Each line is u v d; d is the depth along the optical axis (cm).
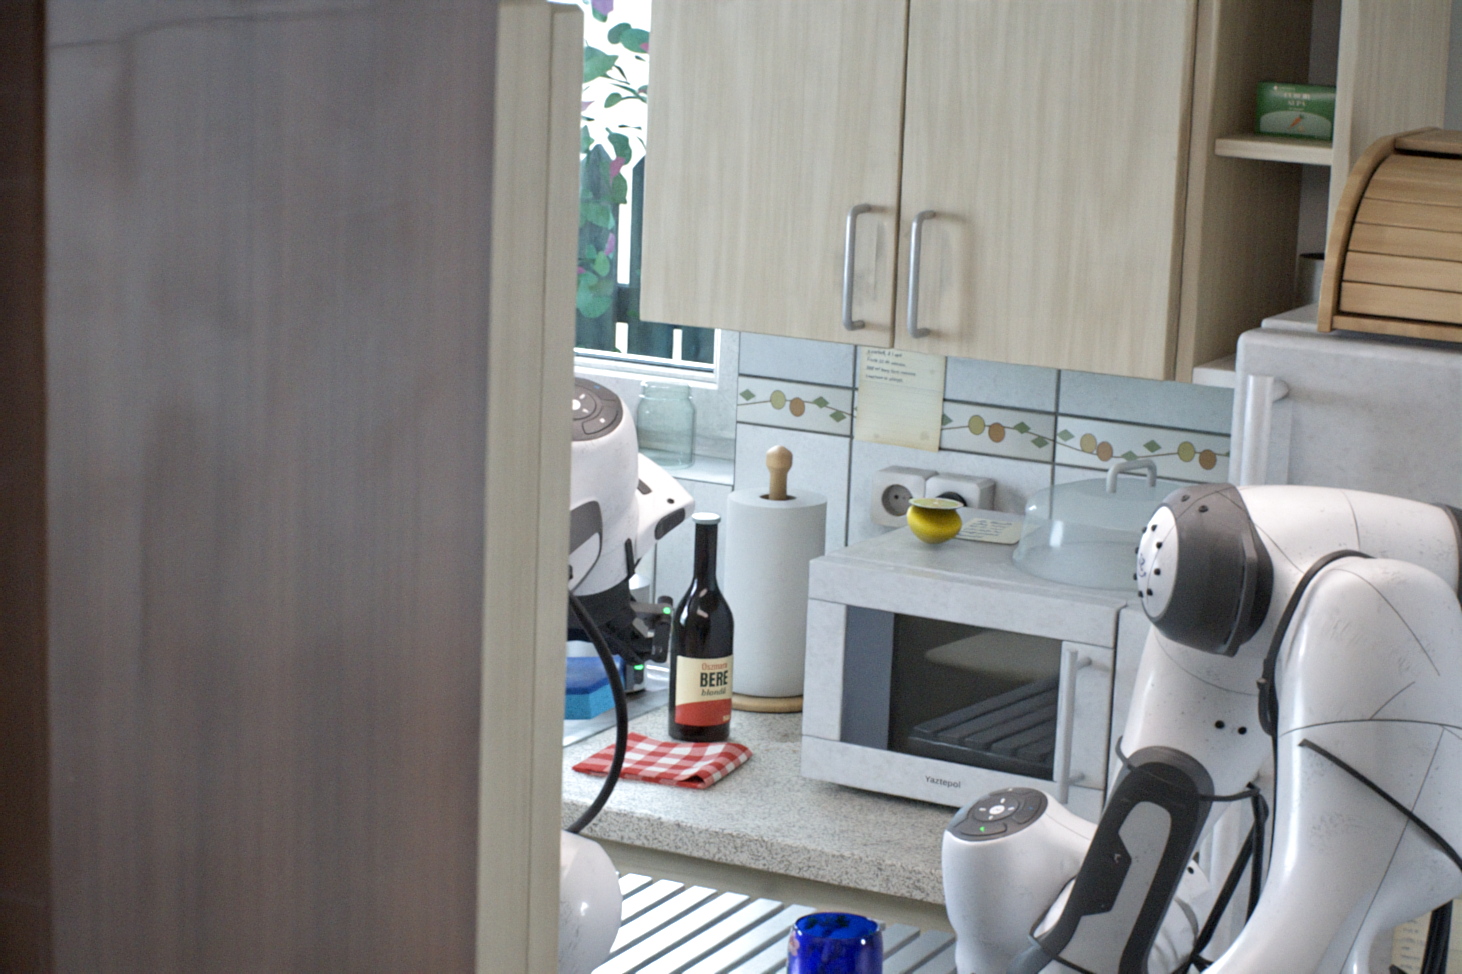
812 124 347.7
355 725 43.6
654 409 414.1
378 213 42.4
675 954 300.7
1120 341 335.6
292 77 40.4
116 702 37.0
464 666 45.7
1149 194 331.3
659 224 358.5
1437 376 288.3
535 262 79.3
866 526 389.4
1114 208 333.4
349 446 42.6
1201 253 332.3
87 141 35.2
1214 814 210.0
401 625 44.2
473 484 45.2
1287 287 356.1
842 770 346.1
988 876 225.0
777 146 350.1
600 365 418.3
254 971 42.3
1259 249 346.9
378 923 44.7
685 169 355.8
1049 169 336.0
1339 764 180.2
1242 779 210.0
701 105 353.5
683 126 355.0
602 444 227.5
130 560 36.9
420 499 44.1
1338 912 177.6
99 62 35.2
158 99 38.2
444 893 46.0
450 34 43.2
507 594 80.4
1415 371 289.1
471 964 46.9
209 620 40.5
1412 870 178.3
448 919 46.2
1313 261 342.1
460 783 46.0
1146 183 331.3
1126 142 331.5
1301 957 177.1
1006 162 338.1
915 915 330.7
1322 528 192.1
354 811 43.8
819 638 344.8
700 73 352.9
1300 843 181.0
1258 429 290.7
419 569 44.4
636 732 368.6
